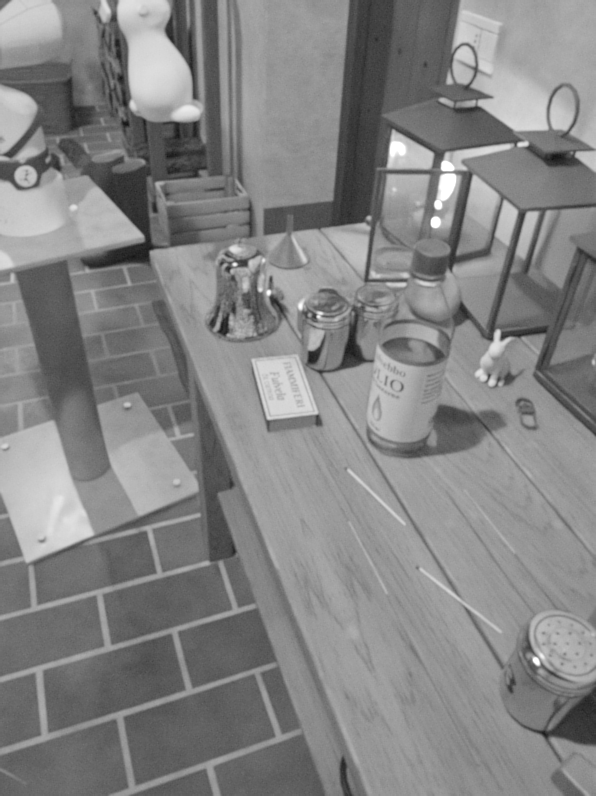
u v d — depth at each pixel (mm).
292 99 2309
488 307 961
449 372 862
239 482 709
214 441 1263
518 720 506
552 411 810
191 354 867
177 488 1661
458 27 1171
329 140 2460
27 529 1540
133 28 746
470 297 981
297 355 838
